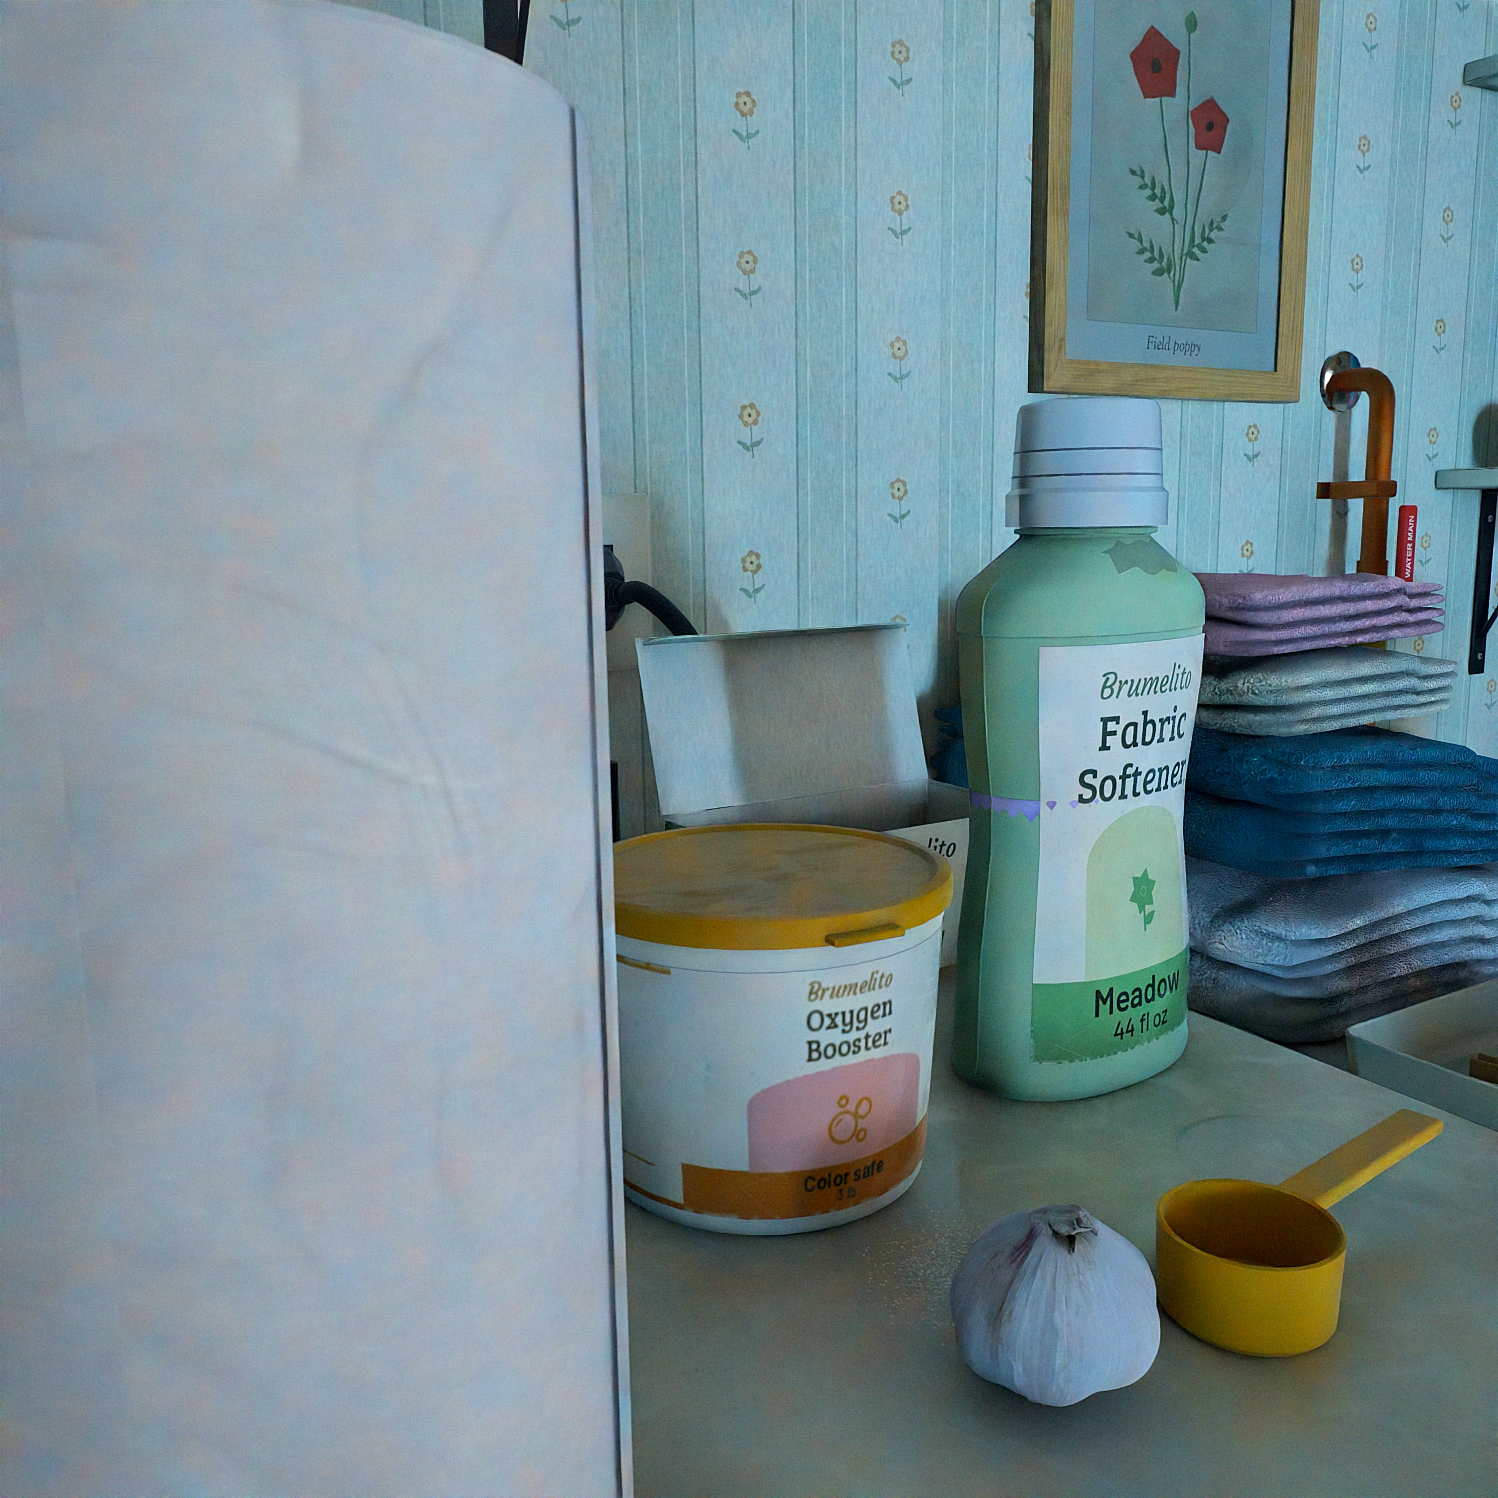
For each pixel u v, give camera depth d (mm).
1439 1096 638
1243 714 787
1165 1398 330
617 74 861
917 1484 302
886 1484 302
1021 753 478
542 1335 207
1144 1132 473
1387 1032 701
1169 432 1142
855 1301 373
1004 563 489
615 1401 235
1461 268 1303
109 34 152
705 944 382
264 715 168
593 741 215
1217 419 1168
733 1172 400
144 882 168
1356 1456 309
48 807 166
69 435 159
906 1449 313
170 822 167
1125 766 486
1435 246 1280
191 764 167
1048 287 1031
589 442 209
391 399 171
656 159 882
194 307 159
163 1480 181
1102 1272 322
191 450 161
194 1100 173
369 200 166
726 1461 310
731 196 912
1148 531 485
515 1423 203
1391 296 1258
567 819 205
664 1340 357
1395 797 763
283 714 169
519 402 187
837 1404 330
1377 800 755
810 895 409
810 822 706
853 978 391
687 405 917
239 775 168
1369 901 772
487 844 188
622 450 898
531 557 192
